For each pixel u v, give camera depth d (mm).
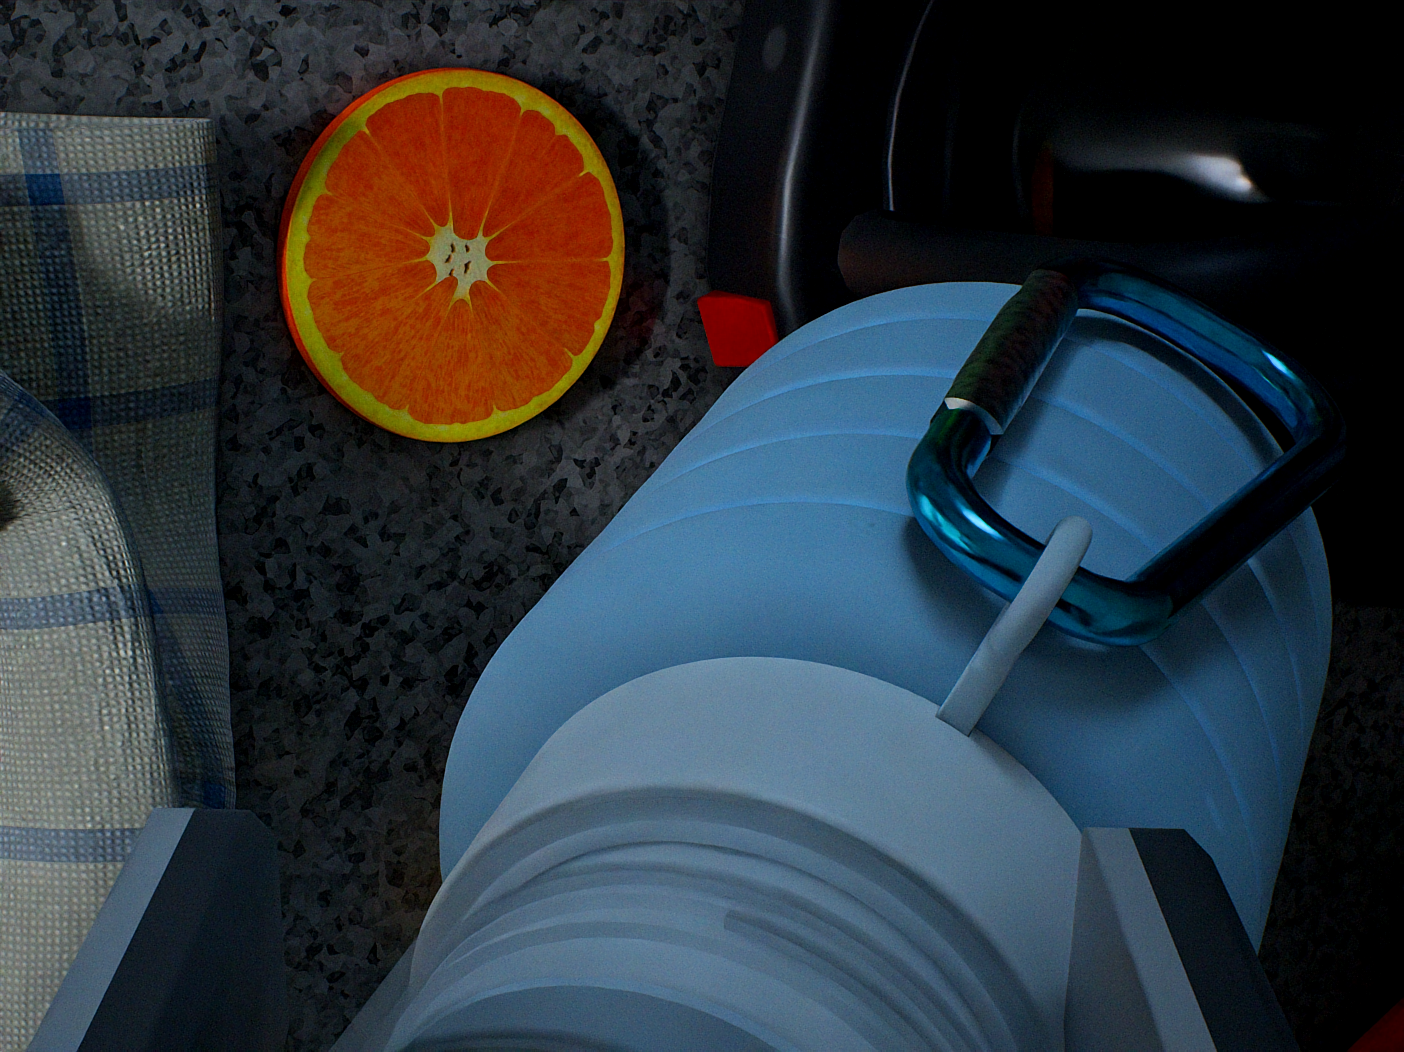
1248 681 222
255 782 528
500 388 527
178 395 496
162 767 456
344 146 501
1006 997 187
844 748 194
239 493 513
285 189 504
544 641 217
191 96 491
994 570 195
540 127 518
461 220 515
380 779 540
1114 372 245
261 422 512
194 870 173
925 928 185
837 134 510
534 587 547
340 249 505
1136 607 196
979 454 206
